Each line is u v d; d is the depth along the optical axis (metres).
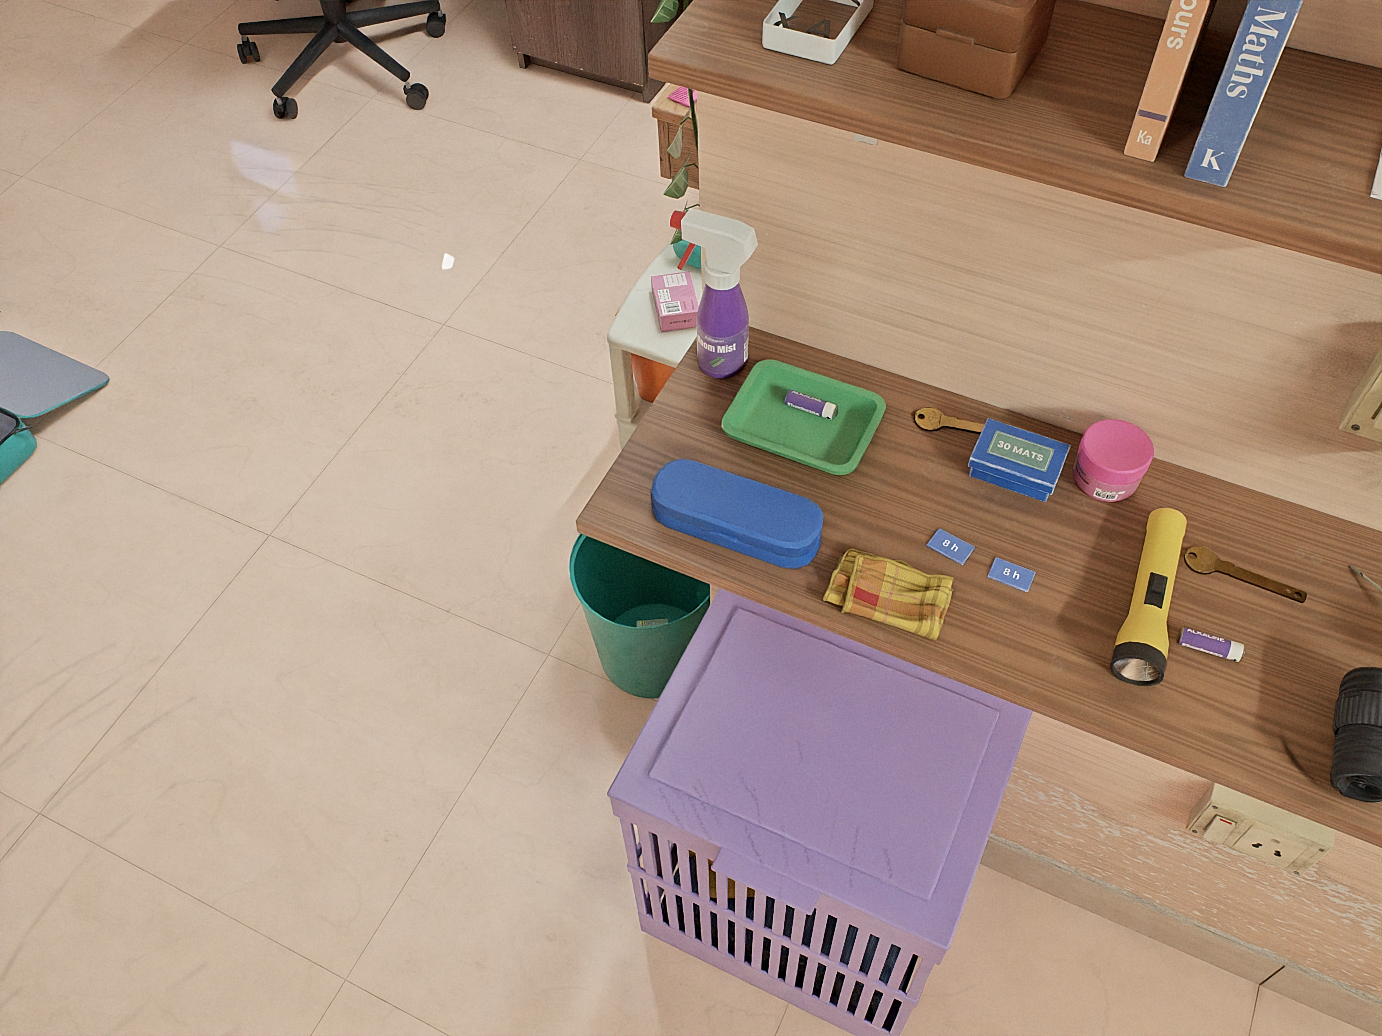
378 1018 1.768
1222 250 0.891
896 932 1.306
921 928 1.280
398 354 2.553
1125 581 1.001
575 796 1.962
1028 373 1.070
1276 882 1.539
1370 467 0.980
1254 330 0.931
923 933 1.277
